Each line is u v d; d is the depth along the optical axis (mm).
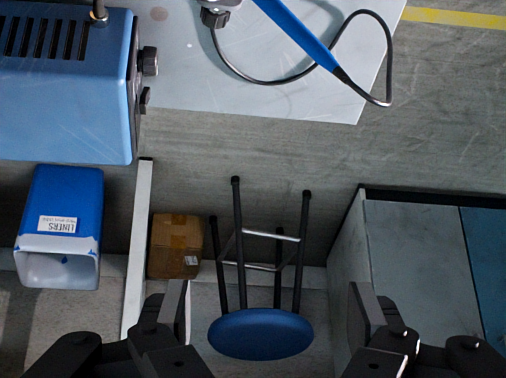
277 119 1956
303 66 689
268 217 2363
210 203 2293
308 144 2046
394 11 634
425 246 2080
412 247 2072
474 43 1729
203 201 2284
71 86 572
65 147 637
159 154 2082
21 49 578
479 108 1922
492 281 2044
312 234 2453
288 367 2421
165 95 722
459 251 2086
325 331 2513
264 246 2518
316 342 2485
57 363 185
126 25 605
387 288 1985
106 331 2405
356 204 2213
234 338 2001
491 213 2180
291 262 2613
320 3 626
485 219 2164
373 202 2143
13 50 577
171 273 2406
